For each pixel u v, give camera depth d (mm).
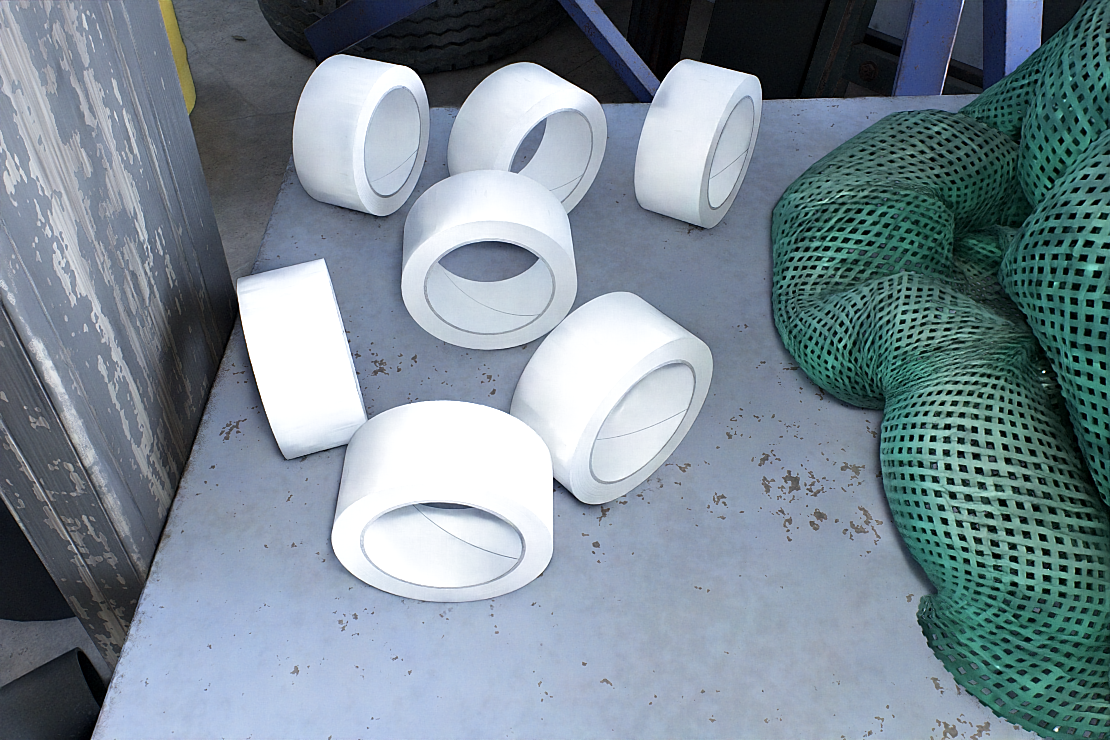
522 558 490
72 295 441
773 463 573
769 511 551
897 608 508
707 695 481
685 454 580
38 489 486
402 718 480
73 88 433
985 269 633
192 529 559
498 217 568
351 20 1885
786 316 560
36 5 399
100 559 533
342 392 528
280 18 2206
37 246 409
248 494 574
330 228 735
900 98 817
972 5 1933
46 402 436
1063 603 434
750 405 603
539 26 2241
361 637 510
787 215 584
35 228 406
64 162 428
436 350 646
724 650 497
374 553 495
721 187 721
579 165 721
